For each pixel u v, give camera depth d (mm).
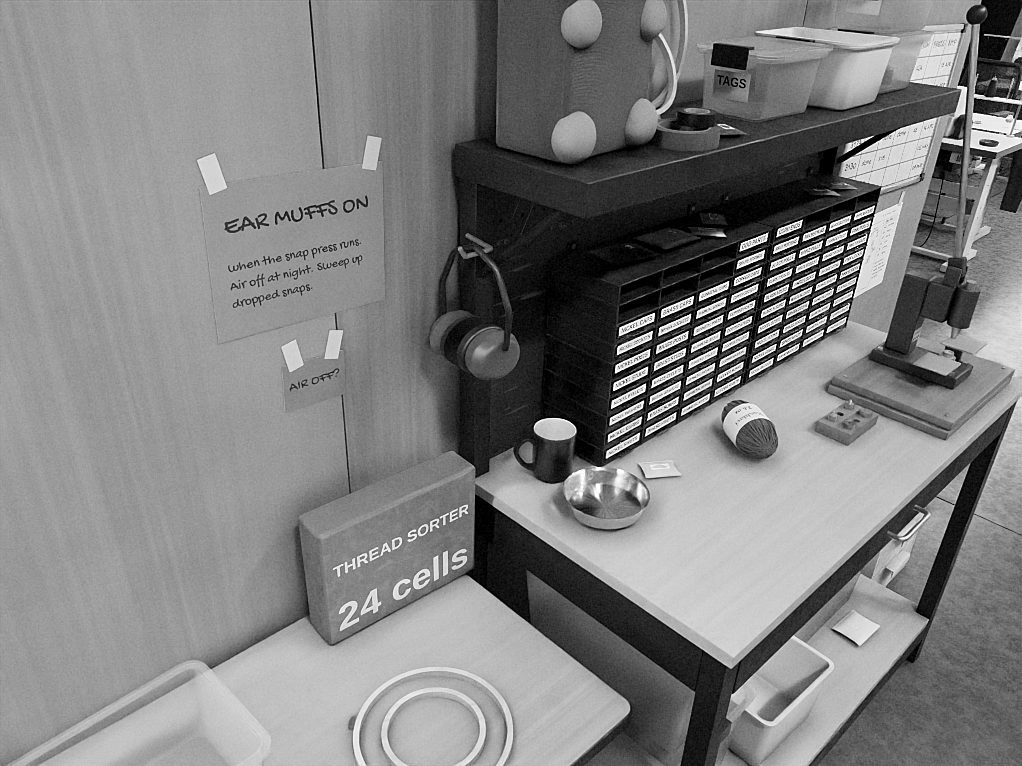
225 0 936
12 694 1080
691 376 1662
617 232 1576
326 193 1122
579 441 1572
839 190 1919
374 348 1288
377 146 1150
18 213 872
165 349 1046
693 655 1225
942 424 1676
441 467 1382
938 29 2245
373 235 1203
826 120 1466
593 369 1480
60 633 1095
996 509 2973
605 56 1097
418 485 1336
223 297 1074
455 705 1241
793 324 1909
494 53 1232
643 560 1329
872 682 2051
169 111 939
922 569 2679
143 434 1069
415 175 1216
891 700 2215
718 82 1442
